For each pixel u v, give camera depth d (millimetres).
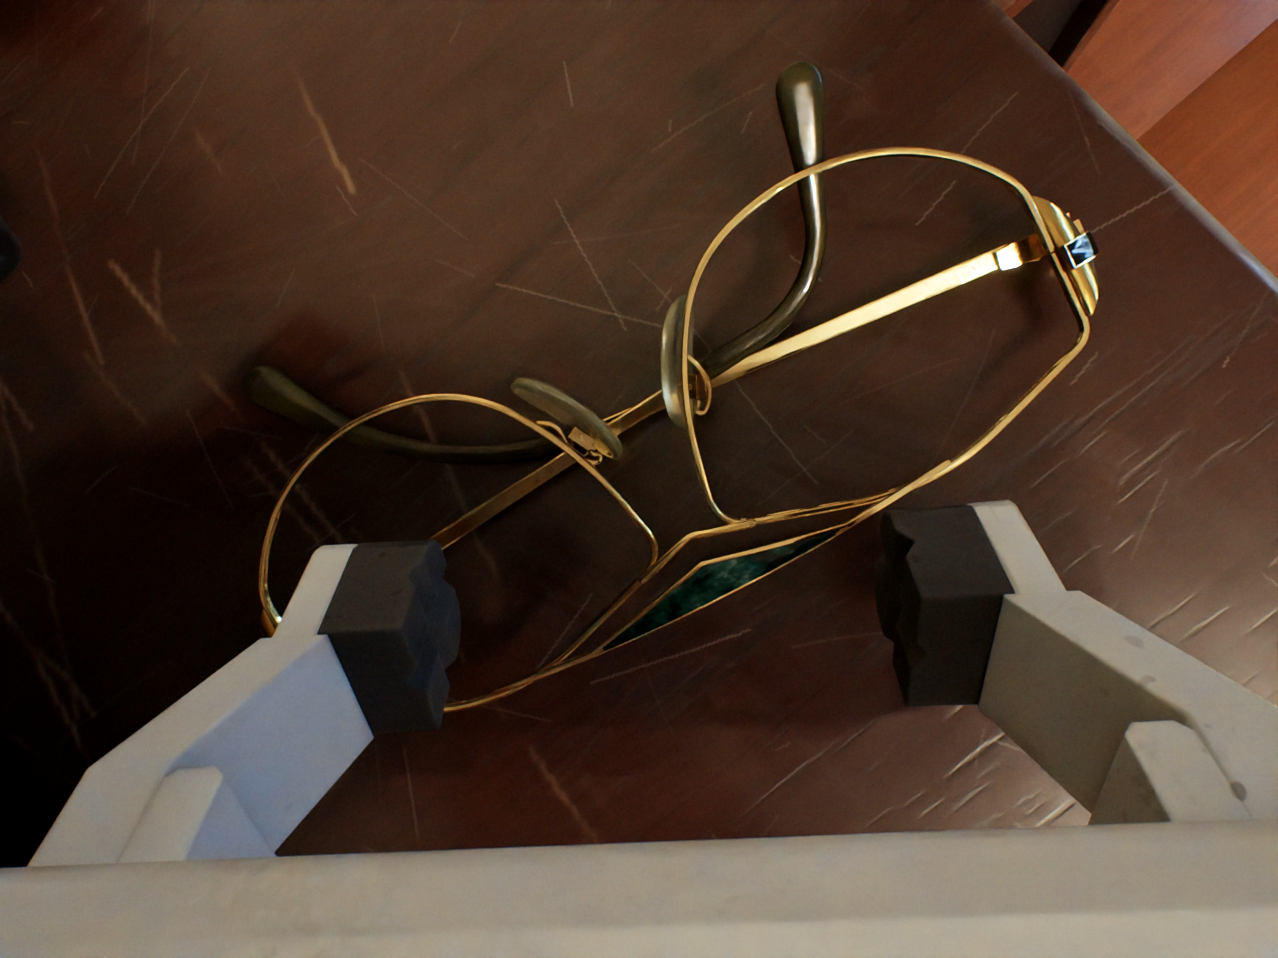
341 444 152
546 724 144
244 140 157
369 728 100
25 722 158
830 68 142
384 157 153
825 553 139
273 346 154
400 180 152
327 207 154
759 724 139
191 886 60
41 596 159
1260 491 130
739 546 141
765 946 52
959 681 94
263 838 82
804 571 139
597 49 148
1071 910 52
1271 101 707
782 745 138
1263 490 130
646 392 144
